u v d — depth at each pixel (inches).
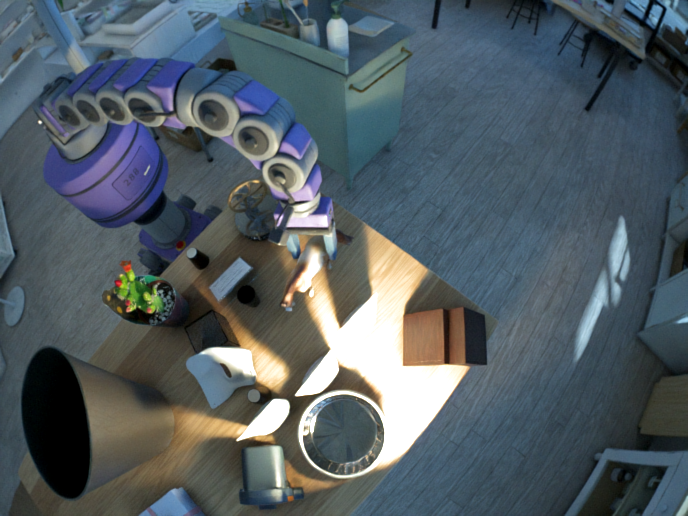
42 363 16.64
